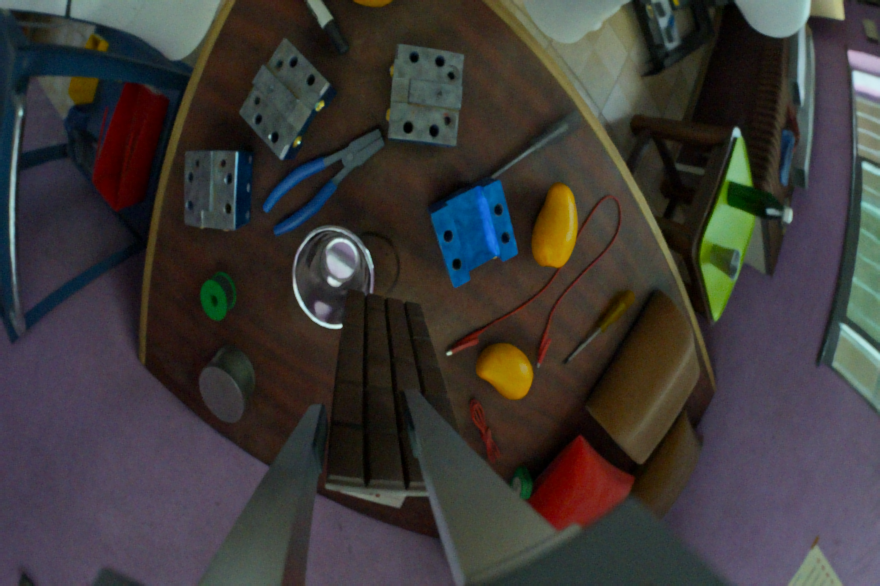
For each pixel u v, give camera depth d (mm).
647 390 503
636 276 522
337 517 549
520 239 454
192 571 246
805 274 483
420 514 619
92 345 289
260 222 376
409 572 546
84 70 125
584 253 482
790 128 433
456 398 525
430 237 429
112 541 151
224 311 370
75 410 193
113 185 384
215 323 404
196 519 315
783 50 352
